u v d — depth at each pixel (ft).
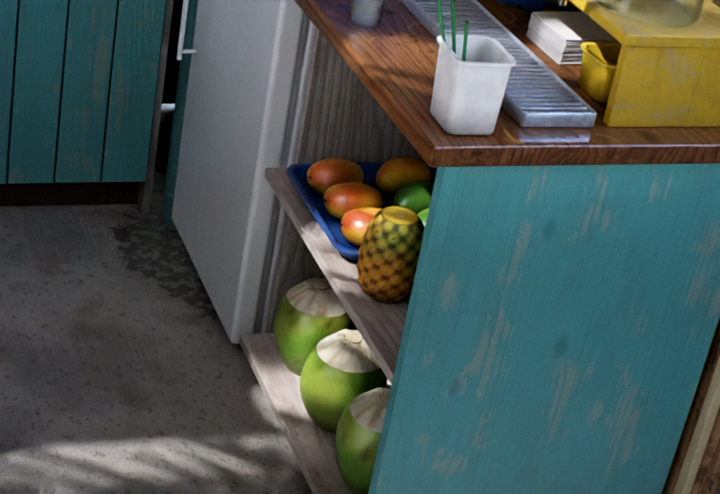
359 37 8.349
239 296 10.513
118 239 12.081
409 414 8.013
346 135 9.972
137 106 11.951
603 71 7.814
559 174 7.501
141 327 10.998
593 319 8.009
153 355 10.699
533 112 7.525
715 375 8.419
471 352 7.912
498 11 8.977
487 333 7.876
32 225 12.126
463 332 7.834
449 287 7.671
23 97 11.679
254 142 10.093
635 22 7.559
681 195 7.754
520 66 8.054
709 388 8.476
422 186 9.421
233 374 10.600
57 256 11.746
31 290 11.273
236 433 10.001
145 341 10.844
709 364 8.454
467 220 7.499
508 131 7.462
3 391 10.125
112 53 11.694
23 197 12.354
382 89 7.790
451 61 7.243
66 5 11.405
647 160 7.551
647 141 7.547
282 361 10.285
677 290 8.058
